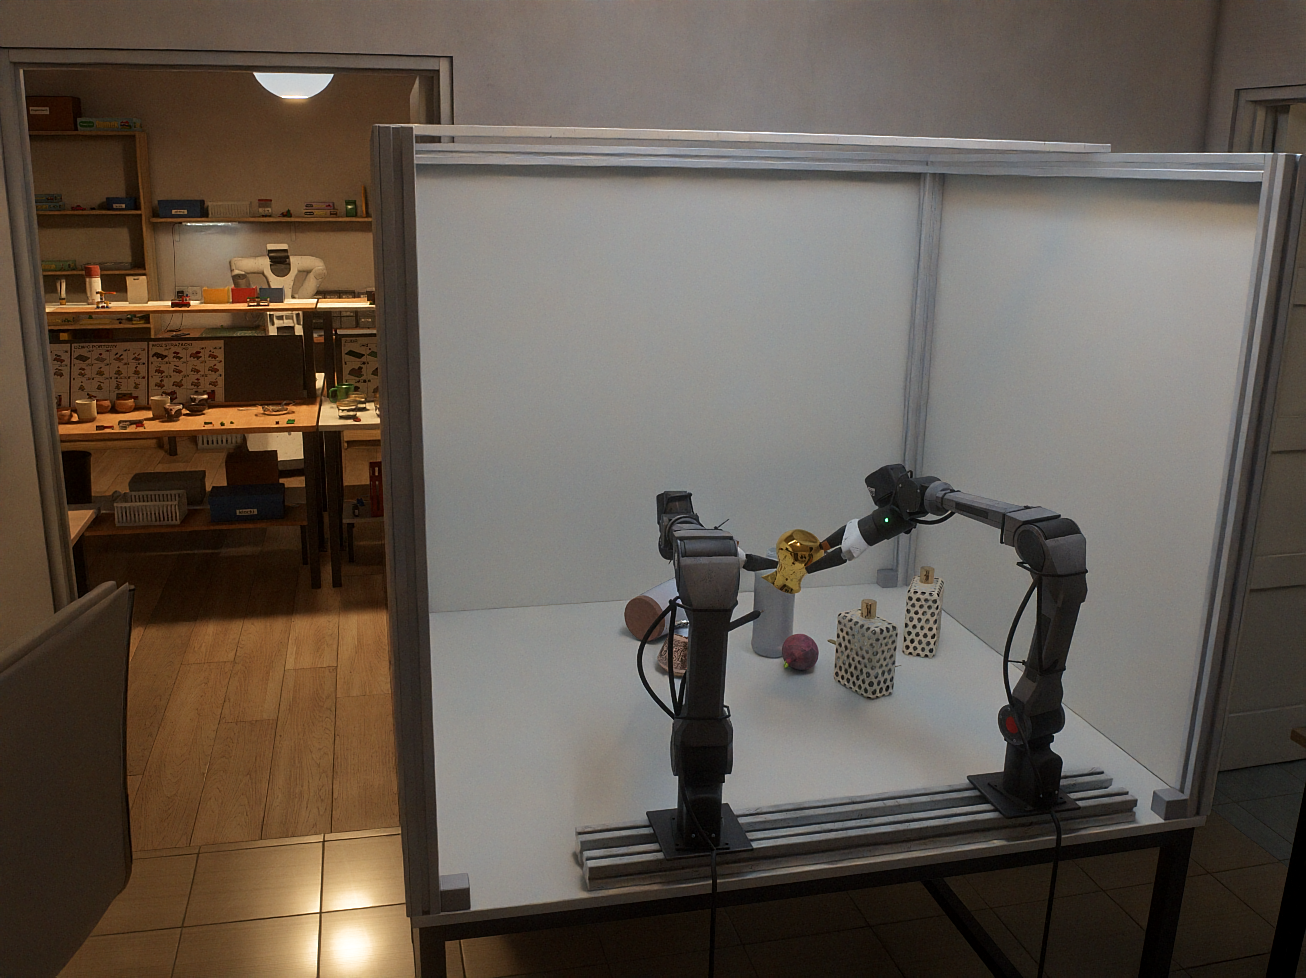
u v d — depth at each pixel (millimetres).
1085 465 2132
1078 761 2011
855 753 2032
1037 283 2260
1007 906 2986
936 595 2397
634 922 2906
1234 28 3130
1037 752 1765
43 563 2844
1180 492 1877
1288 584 3536
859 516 2821
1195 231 1811
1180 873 1871
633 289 2555
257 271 6916
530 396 2564
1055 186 2183
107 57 2606
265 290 5401
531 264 2491
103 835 2136
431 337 2483
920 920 2927
